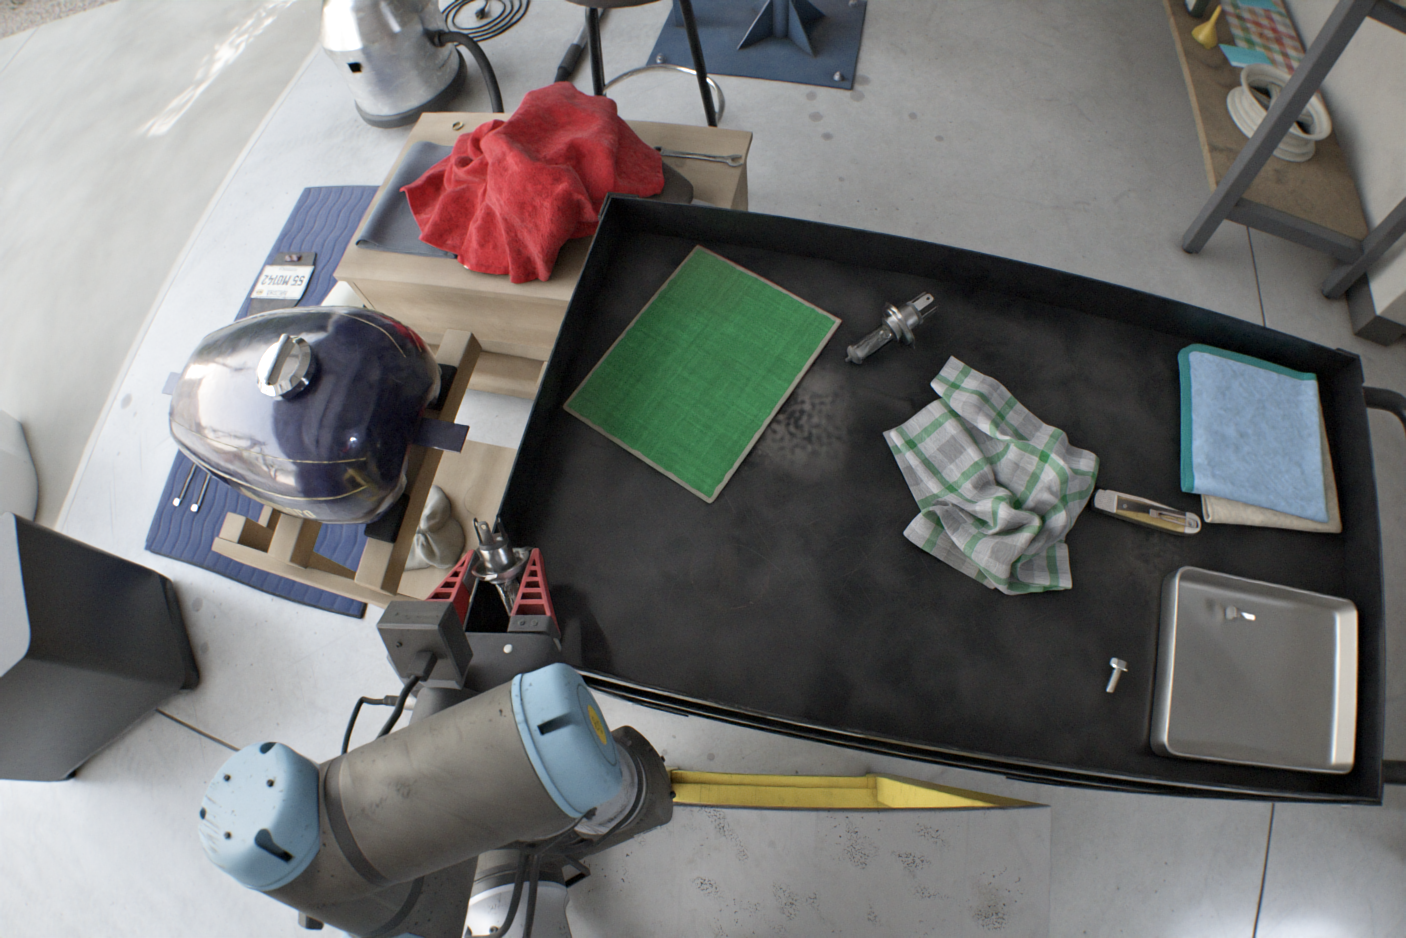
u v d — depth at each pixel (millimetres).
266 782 251
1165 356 602
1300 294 1501
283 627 1391
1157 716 487
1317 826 1098
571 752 262
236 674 1362
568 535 583
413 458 829
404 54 1606
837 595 552
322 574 830
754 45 1860
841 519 572
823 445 594
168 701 1348
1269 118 1131
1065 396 595
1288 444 548
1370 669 459
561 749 262
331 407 659
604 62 1887
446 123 1231
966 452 570
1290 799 497
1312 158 1412
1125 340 610
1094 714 506
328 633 1381
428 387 752
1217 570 533
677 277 656
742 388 613
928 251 607
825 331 626
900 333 597
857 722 520
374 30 1507
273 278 1692
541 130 996
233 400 677
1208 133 1442
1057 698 512
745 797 1095
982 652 529
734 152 1146
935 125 1725
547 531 585
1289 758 472
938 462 577
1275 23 1609
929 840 494
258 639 1385
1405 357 1423
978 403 578
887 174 1672
